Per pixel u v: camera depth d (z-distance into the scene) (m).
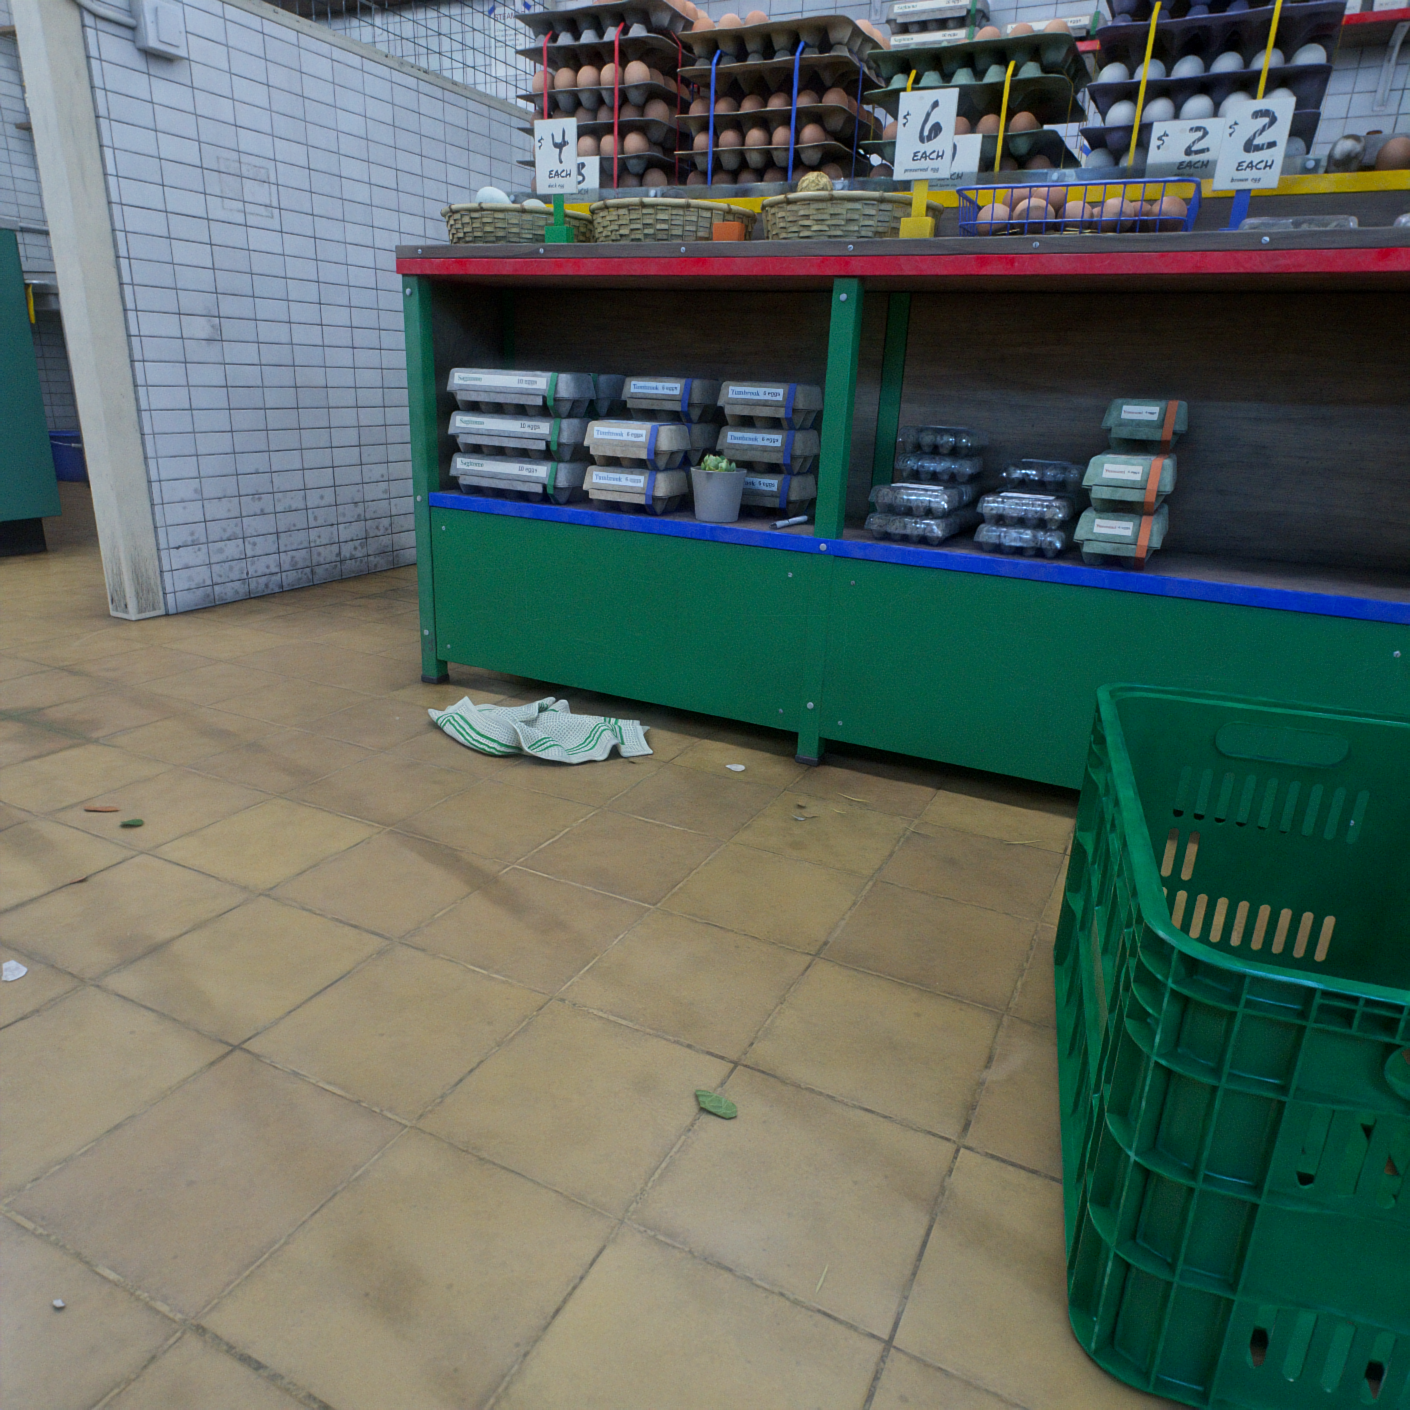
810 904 1.180
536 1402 0.607
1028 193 1.352
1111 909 0.785
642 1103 0.851
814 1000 1.000
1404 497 1.377
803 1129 0.830
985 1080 0.898
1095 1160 0.673
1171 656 1.316
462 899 1.158
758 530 1.534
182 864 1.211
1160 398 1.475
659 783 1.503
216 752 1.548
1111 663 1.351
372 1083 0.862
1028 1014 0.994
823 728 1.570
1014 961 1.083
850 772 1.576
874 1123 0.840
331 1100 0.841
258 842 1.272
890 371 1.636
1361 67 2.368
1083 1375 0.639
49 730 1.606
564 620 1.739
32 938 1.051
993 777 1.581
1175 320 1.441
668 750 1.634
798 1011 0.982
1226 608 1.272
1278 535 1.455
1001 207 1.321
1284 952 1.056
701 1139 0.815
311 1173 0.766
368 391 2.727
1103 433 1.521
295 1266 0.689
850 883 1.233
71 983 0.980
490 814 1.377
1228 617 1.274
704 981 1.023
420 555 1.843
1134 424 1.390
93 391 2.105
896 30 2.652
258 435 2.443
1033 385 1.546
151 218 2.121
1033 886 1.246
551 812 1.391
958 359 1.585
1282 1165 0.569
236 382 2.364
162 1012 0.943
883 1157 0.805
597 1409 0.604
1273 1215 0.580
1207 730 1.014
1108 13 2.554
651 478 1.610
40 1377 0.612
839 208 1.369
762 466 1.660
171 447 2.248
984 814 1.445
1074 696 1.385
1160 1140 0.599
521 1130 0.816
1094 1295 0.670
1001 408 1.576
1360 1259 0.572
